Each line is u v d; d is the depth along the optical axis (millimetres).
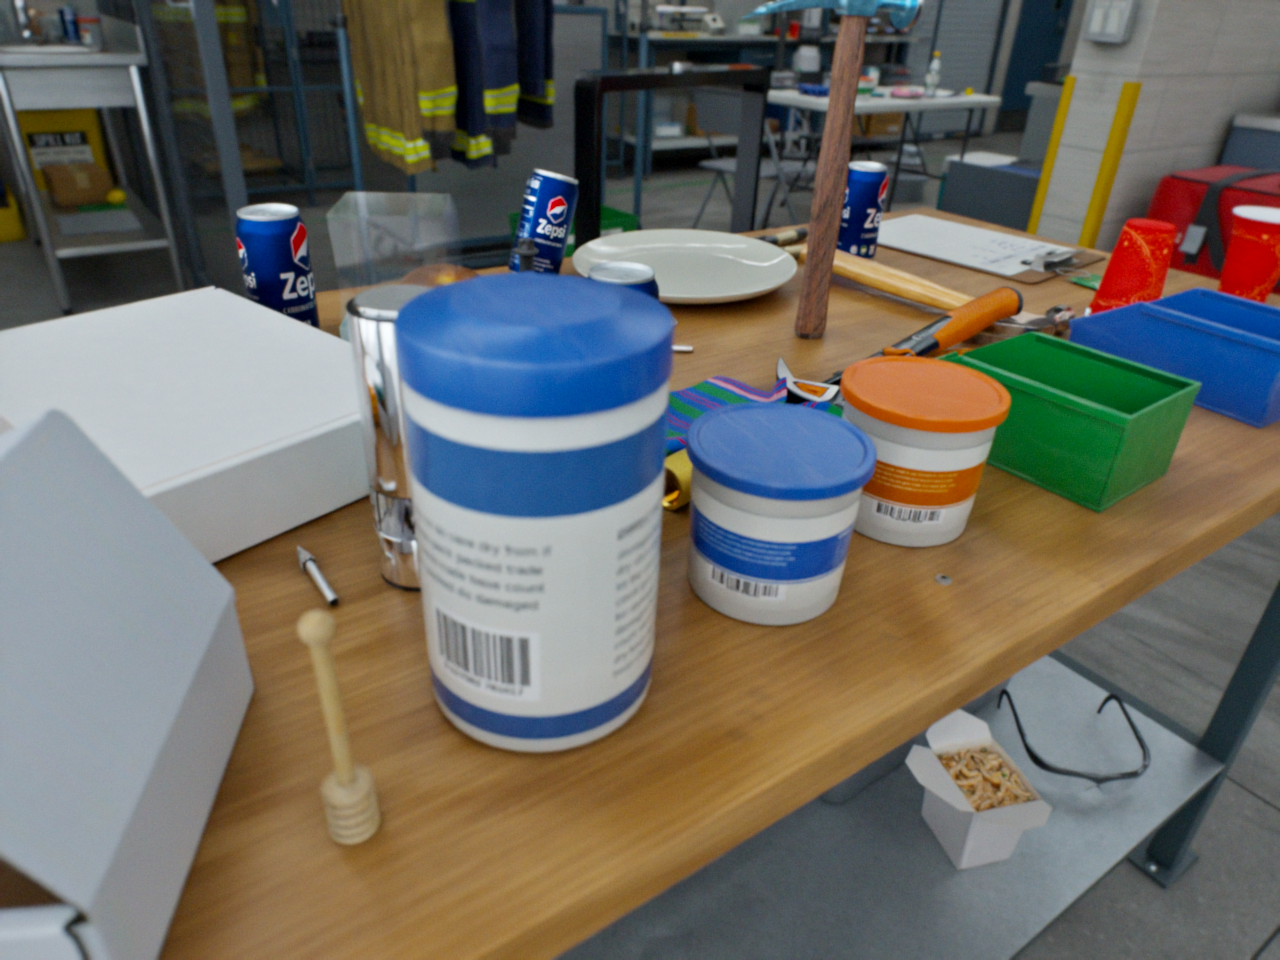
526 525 336
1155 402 663
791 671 460
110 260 3991
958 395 552
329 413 570
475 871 349
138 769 305
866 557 557
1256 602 2011
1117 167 2556
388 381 441
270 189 4879
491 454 322
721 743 414
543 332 319
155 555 364
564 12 3613
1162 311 796
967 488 554
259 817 367
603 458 331
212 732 371
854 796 1172
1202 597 2019
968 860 1071
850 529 482
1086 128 2566
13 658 279
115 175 4880
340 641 466
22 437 325
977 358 771
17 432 334
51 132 4317
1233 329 751
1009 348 745
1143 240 935
